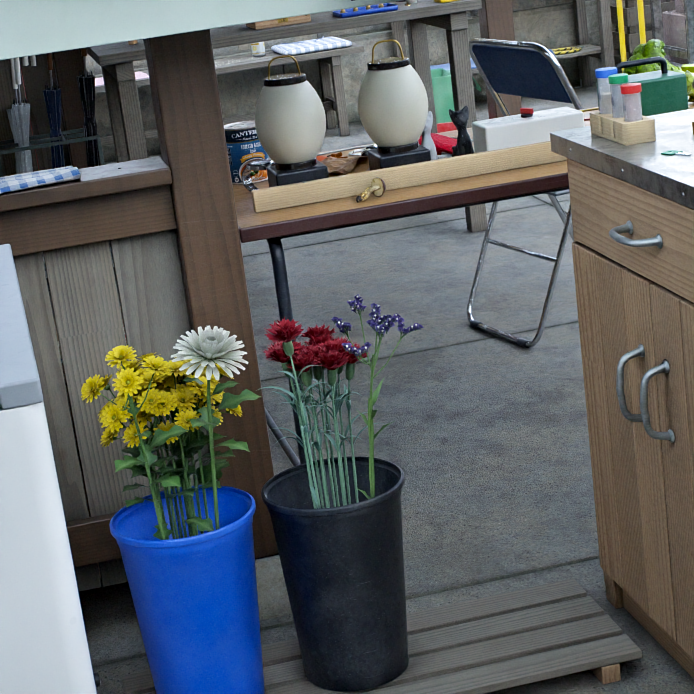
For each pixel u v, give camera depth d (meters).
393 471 2.787
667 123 2.782
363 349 2.508
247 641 2.705
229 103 8.563
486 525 3.460
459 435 3.996
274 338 2.503
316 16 5.882
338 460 2.716
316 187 3.173
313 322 5.115
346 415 4.241
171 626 2.654
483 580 3.211
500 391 4.270
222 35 5.654
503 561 3.281
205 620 2.648
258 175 3.445
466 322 4.907
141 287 3.027
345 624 2.712
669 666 2.799
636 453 2.719
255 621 2.724
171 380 2.634
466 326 4.868
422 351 4.686
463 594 3.161
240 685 2.710
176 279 3.038
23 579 1.970
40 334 3.008
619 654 2.764
